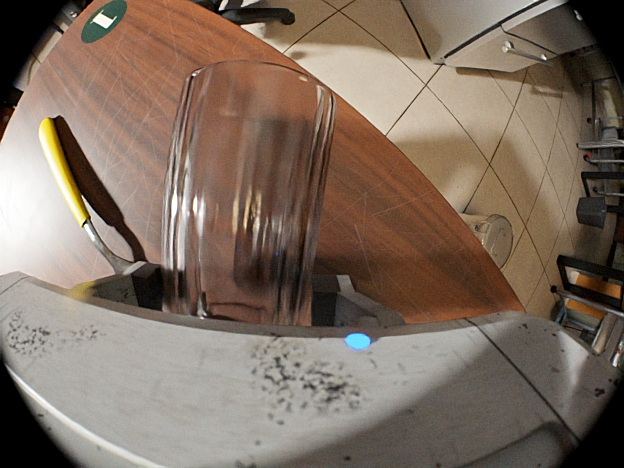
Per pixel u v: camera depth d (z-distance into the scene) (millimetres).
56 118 93
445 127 984
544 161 1200
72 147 101
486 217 815
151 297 86
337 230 144
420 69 927
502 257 797
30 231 96
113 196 113
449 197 1026
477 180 1056
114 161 111
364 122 140
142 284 83
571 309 1330
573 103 1320
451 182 1020
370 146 143
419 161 972
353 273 150
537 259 1272
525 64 792
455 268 168
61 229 105
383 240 152
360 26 846
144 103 111
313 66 834
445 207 159
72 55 86
